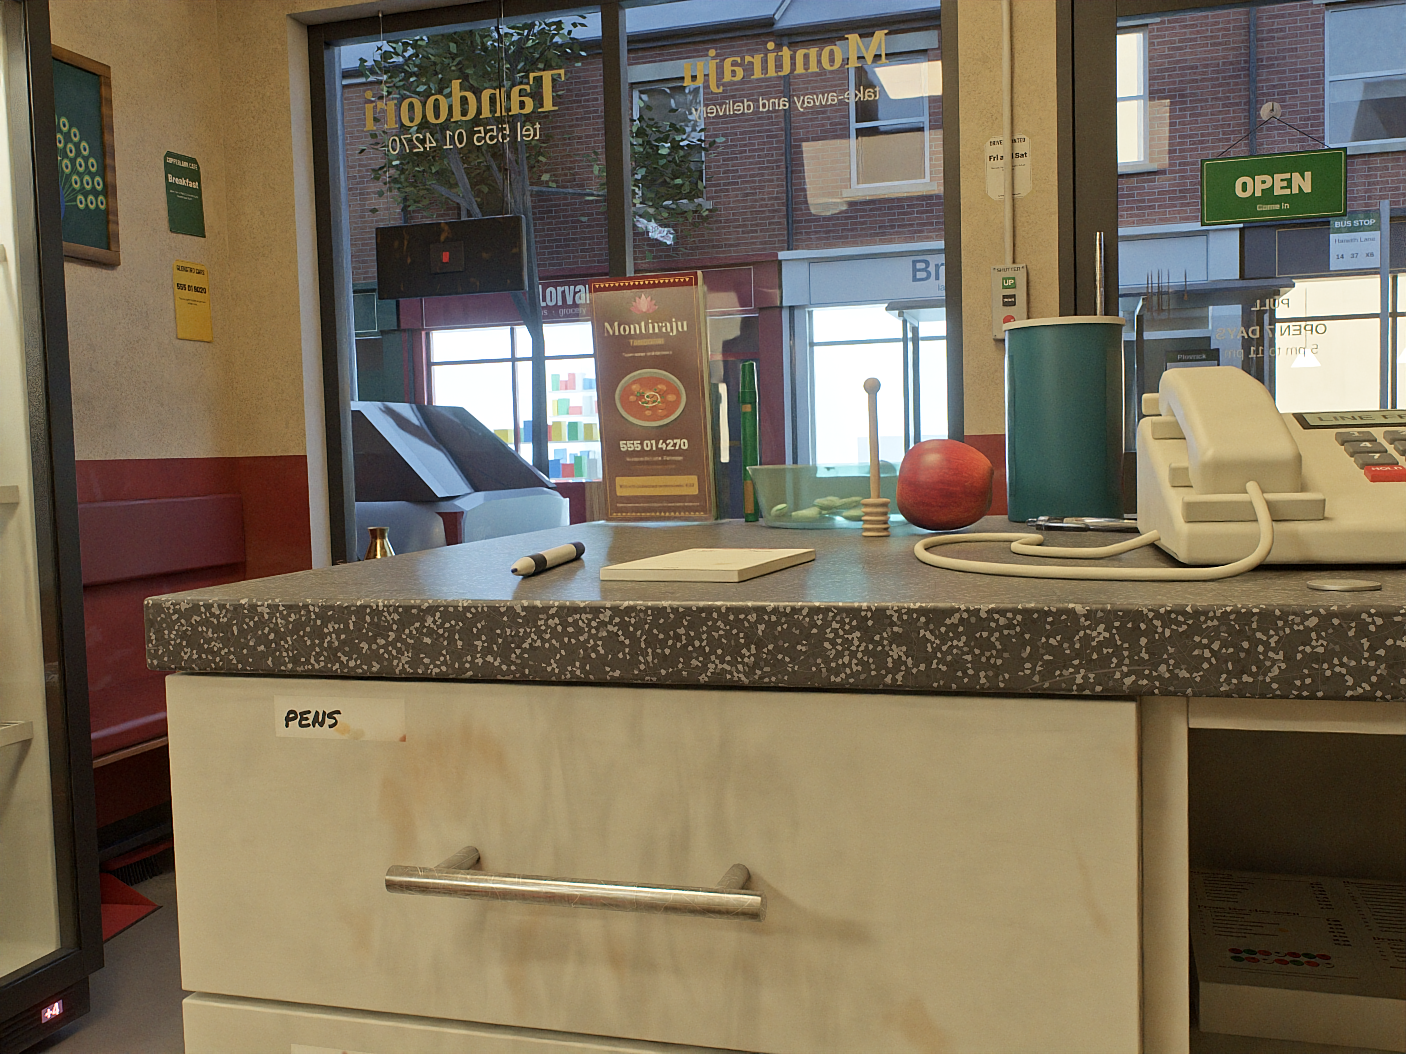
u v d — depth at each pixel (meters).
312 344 3.661
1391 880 0.996
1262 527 0.583
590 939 0.587
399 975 0.617
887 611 0.528
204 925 0.647
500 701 0.592
